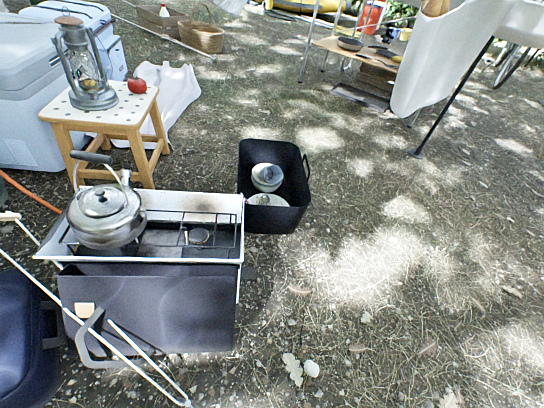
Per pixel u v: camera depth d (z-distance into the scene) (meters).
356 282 0.957
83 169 0.995
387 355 0.796
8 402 0.502
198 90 1.778
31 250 0.852
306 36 3.428
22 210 0.948
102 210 0.581
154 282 0.611
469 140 1.954
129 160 1.227
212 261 0.650
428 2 0.840
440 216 1.291
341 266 0.996
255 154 1.221
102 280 0.592
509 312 0.968
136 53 2.142
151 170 1.075
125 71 1.667
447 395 0.739
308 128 1.707
